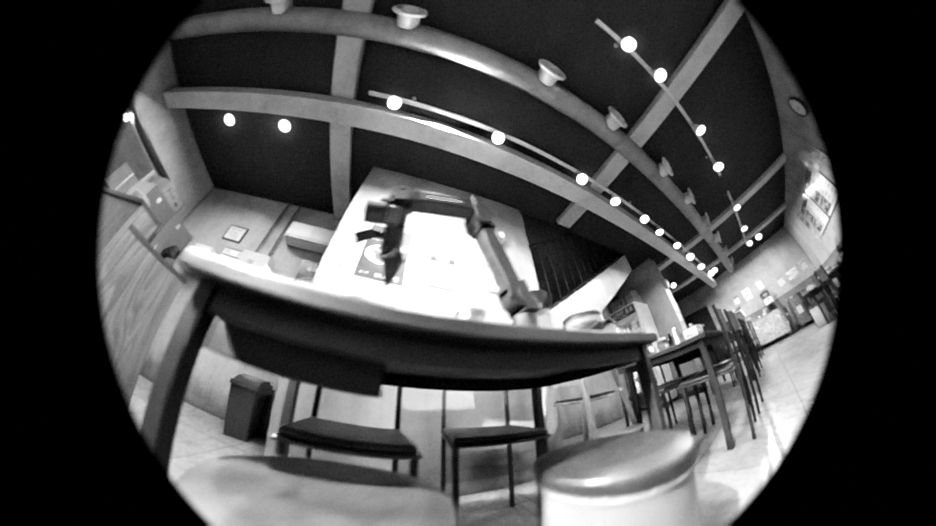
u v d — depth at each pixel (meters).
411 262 1.651
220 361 1.155
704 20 0.634
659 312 3.128
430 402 1.103
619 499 0.156
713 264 3.754
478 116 1.809
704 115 1.375
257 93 1.117
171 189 1.067
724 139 1.501
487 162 1.953
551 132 1.905
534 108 1.721
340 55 1.180
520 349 0.385
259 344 0.276
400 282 1.510
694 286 4.891
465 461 0.940
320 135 1.808
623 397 0.998
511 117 1.808
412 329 0.295
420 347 0.320
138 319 0.342
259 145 1.724
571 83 1.486
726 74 0.922
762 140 1.267
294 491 0.115
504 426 0.857
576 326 0.512
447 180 2.397
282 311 0.255
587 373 0.696
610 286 2.660
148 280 0.418
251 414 0.882
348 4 0.858
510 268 0.561
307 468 0.183
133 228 0.311
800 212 1.467
